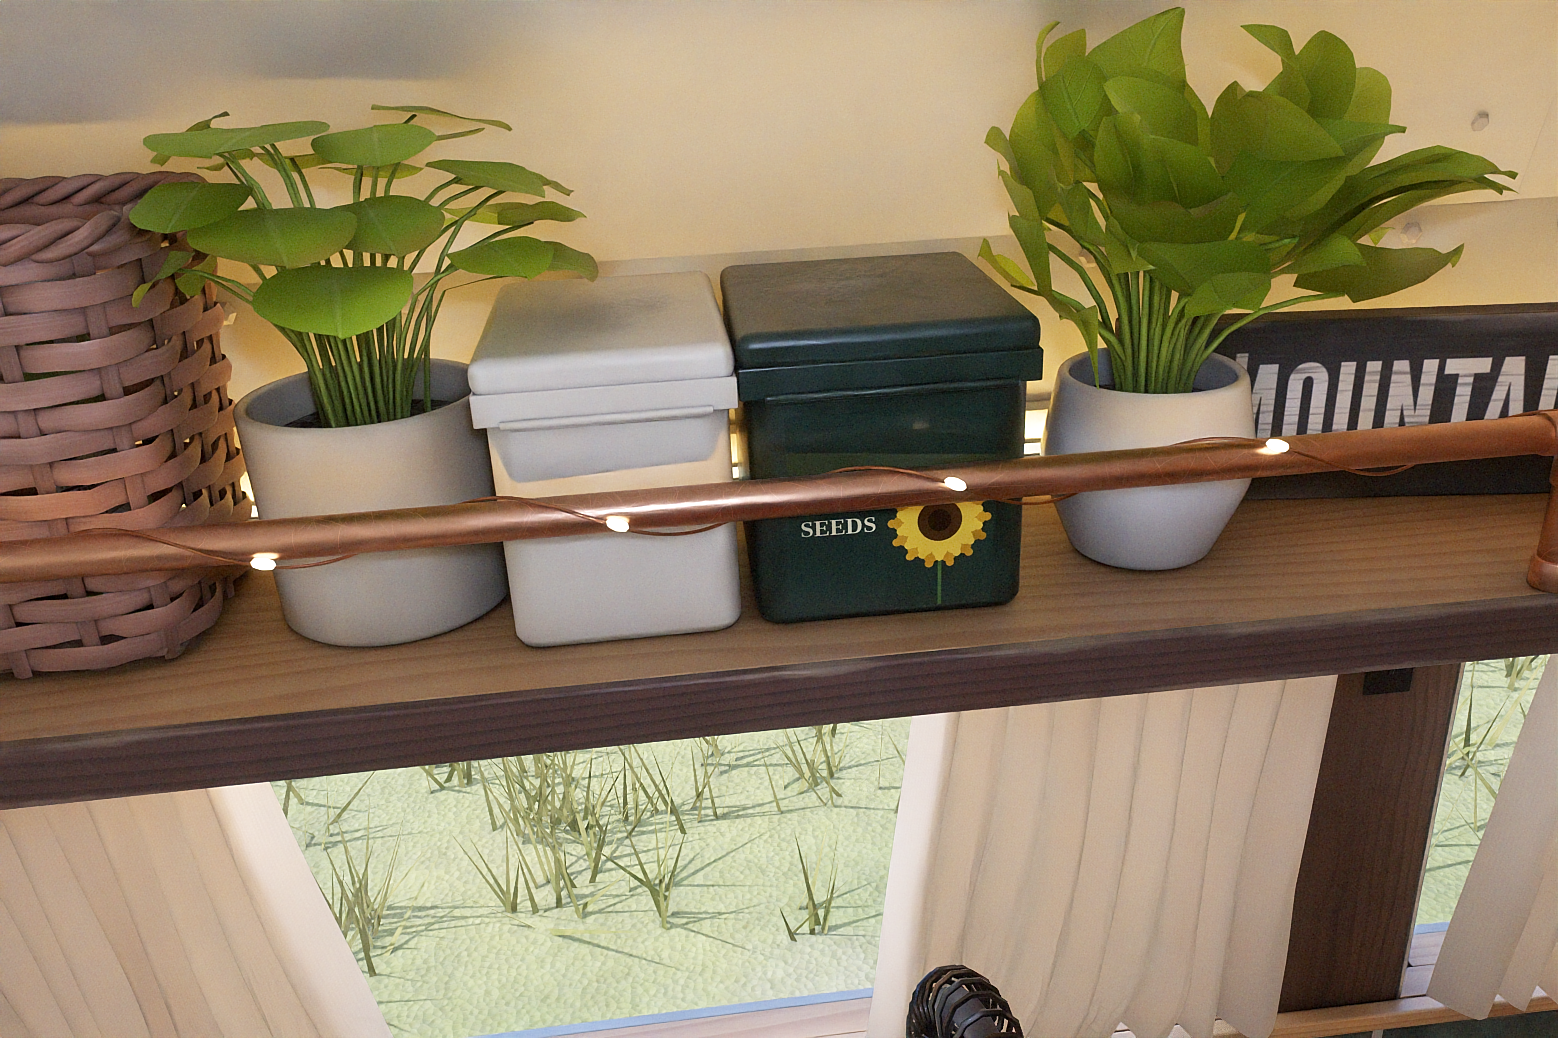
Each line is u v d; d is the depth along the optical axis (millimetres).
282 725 396
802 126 501
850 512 423
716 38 458
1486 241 572
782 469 415
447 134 460
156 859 548
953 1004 520
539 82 468
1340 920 722
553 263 420
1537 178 561
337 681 418
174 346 415
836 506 394
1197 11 474
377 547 382
